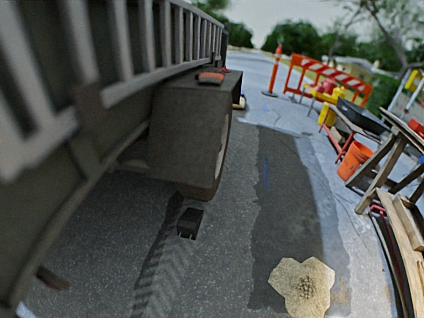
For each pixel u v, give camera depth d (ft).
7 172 0.393
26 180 0.640
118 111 1.264
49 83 0.516
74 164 0.989
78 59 0.525
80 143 0.911
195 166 1.755
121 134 1.423
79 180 1.079
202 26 1.761
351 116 4.288
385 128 3.765
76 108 0.611
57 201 0.911
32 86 0.369
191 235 2.972
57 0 0.290
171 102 1.526
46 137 0.538
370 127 4.060
